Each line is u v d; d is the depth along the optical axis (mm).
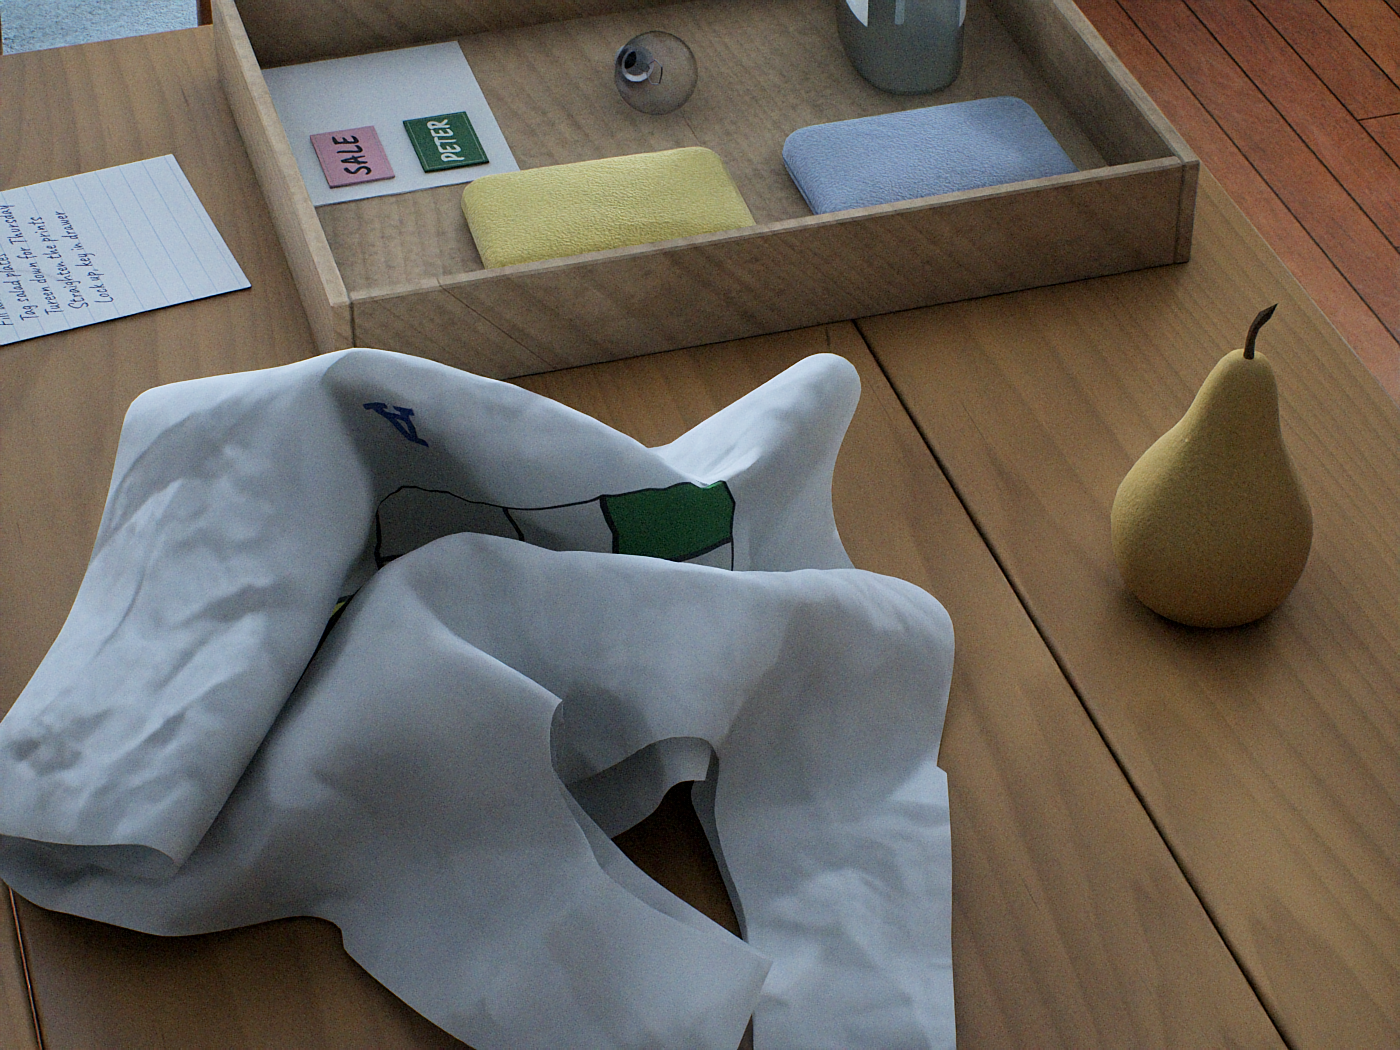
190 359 1216
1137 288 1249
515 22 1399
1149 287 1250
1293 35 2911
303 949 974
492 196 1260
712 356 1215
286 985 962
